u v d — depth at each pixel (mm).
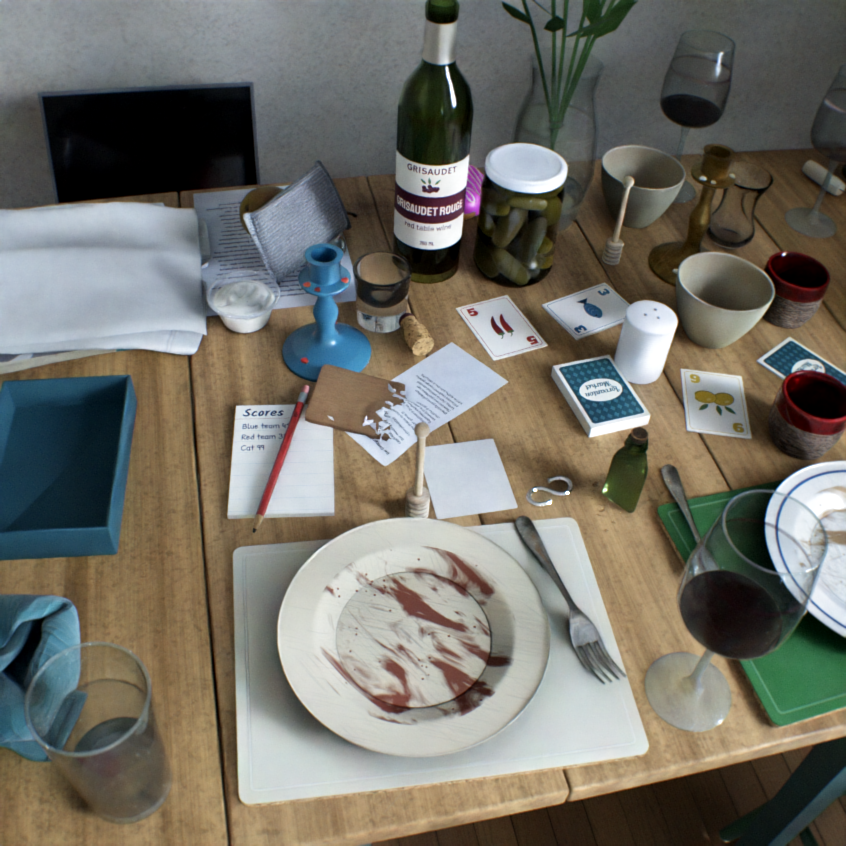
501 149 960
